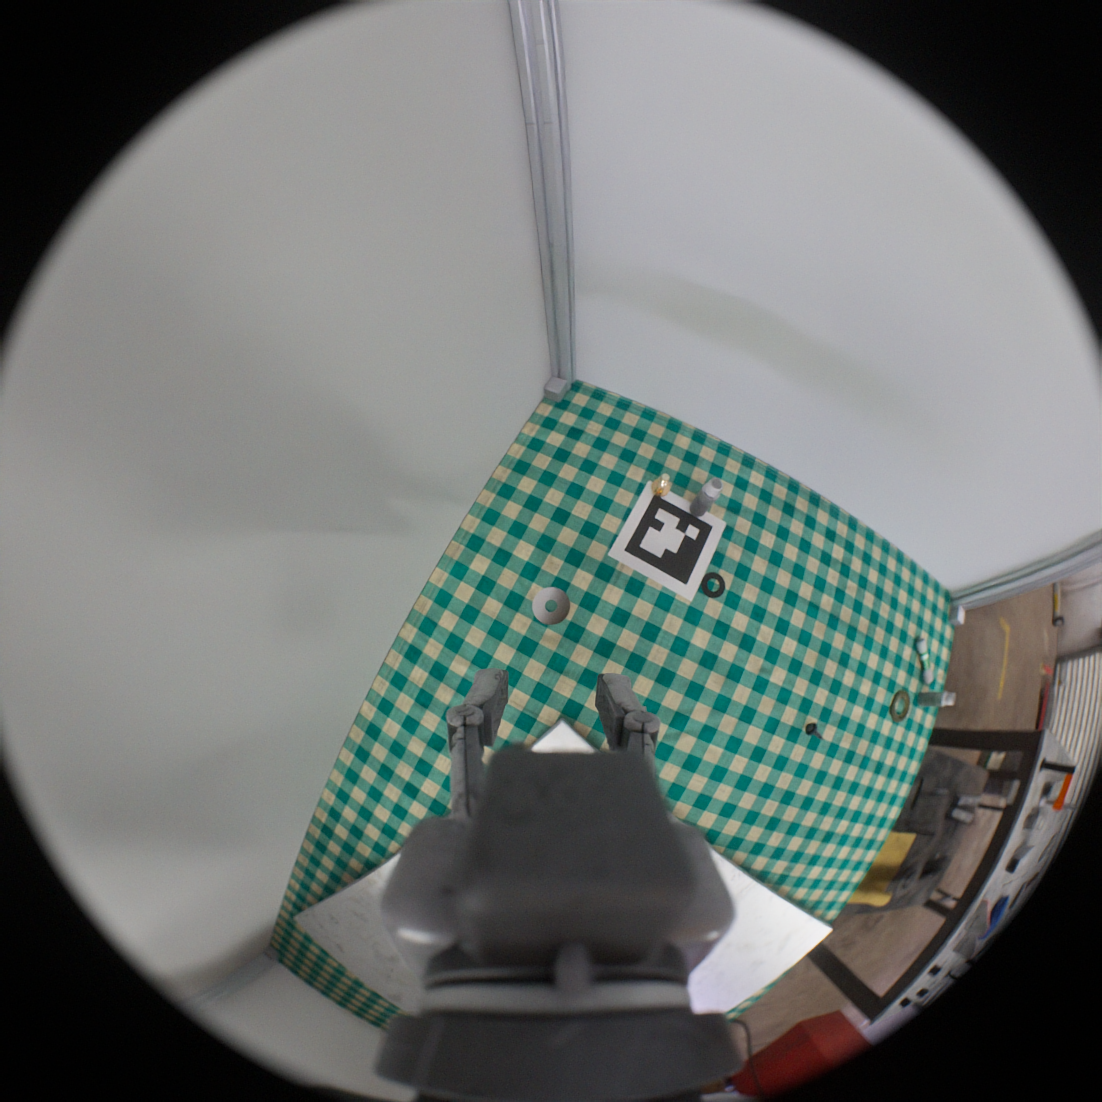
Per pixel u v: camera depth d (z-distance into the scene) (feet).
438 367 0.643
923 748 0.723
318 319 0.353
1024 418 0.249
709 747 0.853
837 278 0.425
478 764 0.263
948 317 0.289
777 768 0.809
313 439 0.458
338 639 0.728
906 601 0.897
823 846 0.693
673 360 0.916
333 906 0.679
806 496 1.036
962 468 0.517
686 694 0.902
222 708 0.429
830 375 0.646
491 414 0.935
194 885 0.288
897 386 0.525
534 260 0.701
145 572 0.251
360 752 0.903
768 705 0.868
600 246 0.668
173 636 0.312
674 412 1.118
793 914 0.579
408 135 0.237
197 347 0.218
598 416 1.161
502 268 0.626
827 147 0.183
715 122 0.257
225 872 0.414
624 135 0.360
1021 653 2.602
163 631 0.293
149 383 0.181
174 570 0.297
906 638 0.860
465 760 0.267
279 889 0.677
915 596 0.896
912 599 0.895
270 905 0.617
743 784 0.808
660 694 0.908
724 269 0.574
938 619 0.856
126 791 0.189
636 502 1.066
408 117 0.208
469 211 0.444
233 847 0.459
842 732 0.809
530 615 0.993
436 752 0.898
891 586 0.920
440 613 1.011
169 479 0.255
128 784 0.198
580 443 1.135
